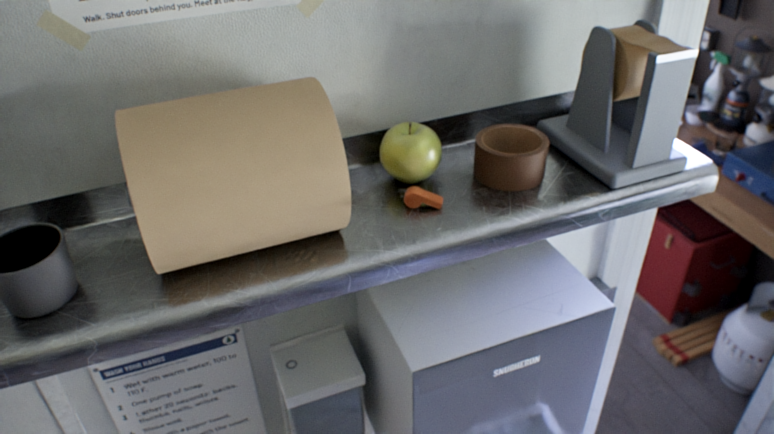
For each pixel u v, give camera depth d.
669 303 2.831
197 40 0.654
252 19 0.663
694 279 2.744
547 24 0.803
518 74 0.830
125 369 0.853
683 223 2.758
